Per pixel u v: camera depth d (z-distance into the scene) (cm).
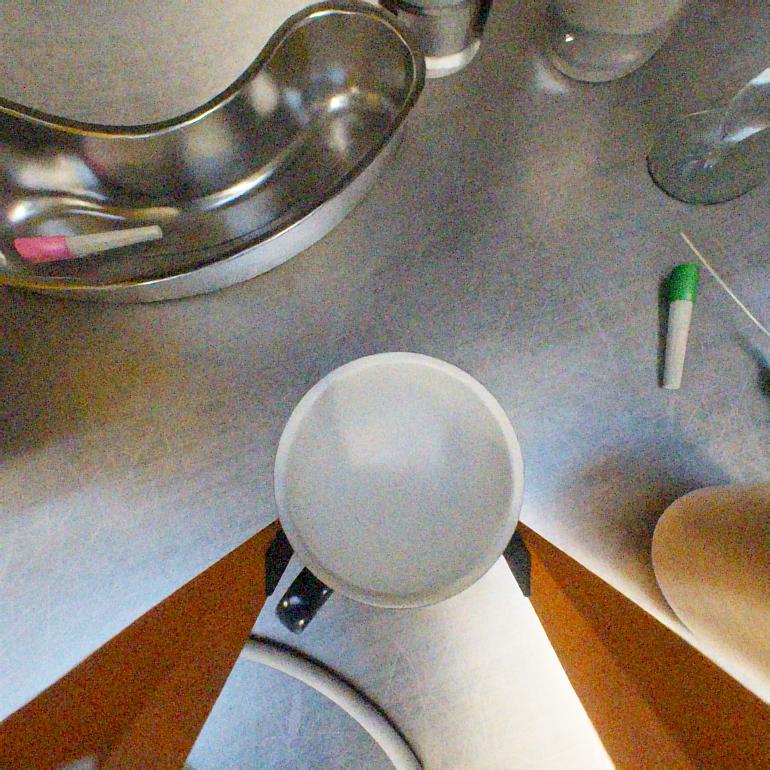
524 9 27.4
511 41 26.9
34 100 26.4
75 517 20.1
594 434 20.4
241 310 22.7
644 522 19.3
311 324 22.4
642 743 7.9
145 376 21.9
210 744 17.7
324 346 22.0
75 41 27.4
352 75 24.8
